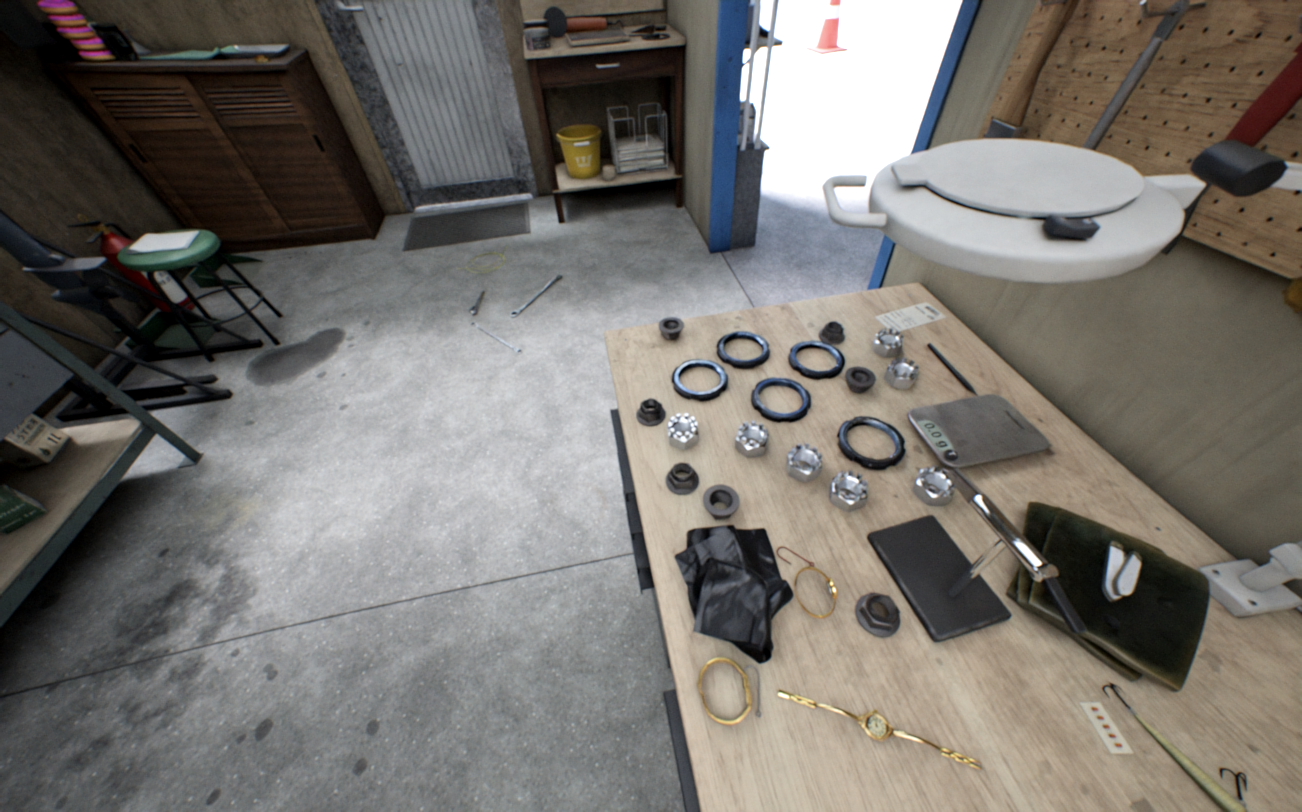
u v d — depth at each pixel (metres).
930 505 0.666
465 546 1.479
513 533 1.504
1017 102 0.711
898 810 0.451
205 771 1.127
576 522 1.523
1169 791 0.461
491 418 1.849
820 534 0.644
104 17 2.372
